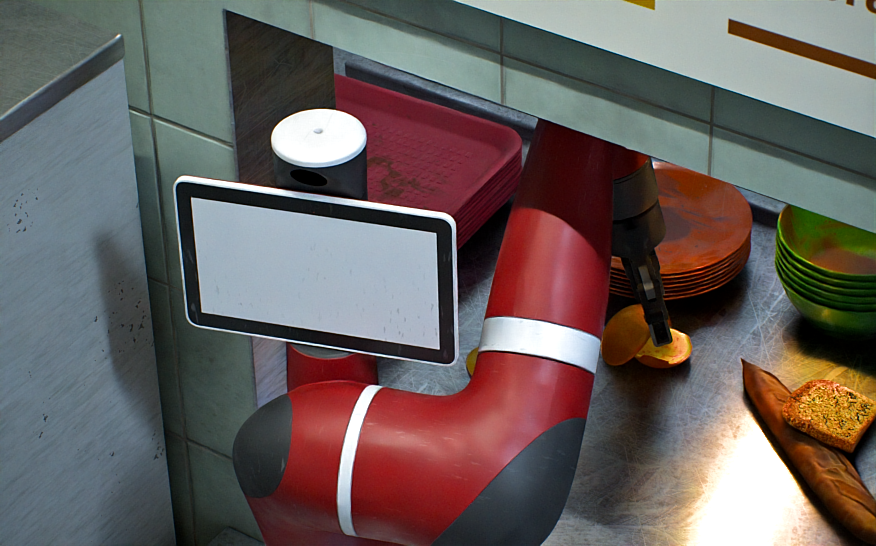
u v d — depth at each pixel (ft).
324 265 7.512
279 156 7.311
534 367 7.455
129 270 8.197
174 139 8.135
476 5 7.004
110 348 8.248
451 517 7.405
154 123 8.152
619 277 9.857
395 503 7.440
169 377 8.785
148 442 8.608
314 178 7.606
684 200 10.288
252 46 7.867
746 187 6.873
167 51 7.942
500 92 7.216
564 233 7.532
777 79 6.537
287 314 7.659
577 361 7.501
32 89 7.516
